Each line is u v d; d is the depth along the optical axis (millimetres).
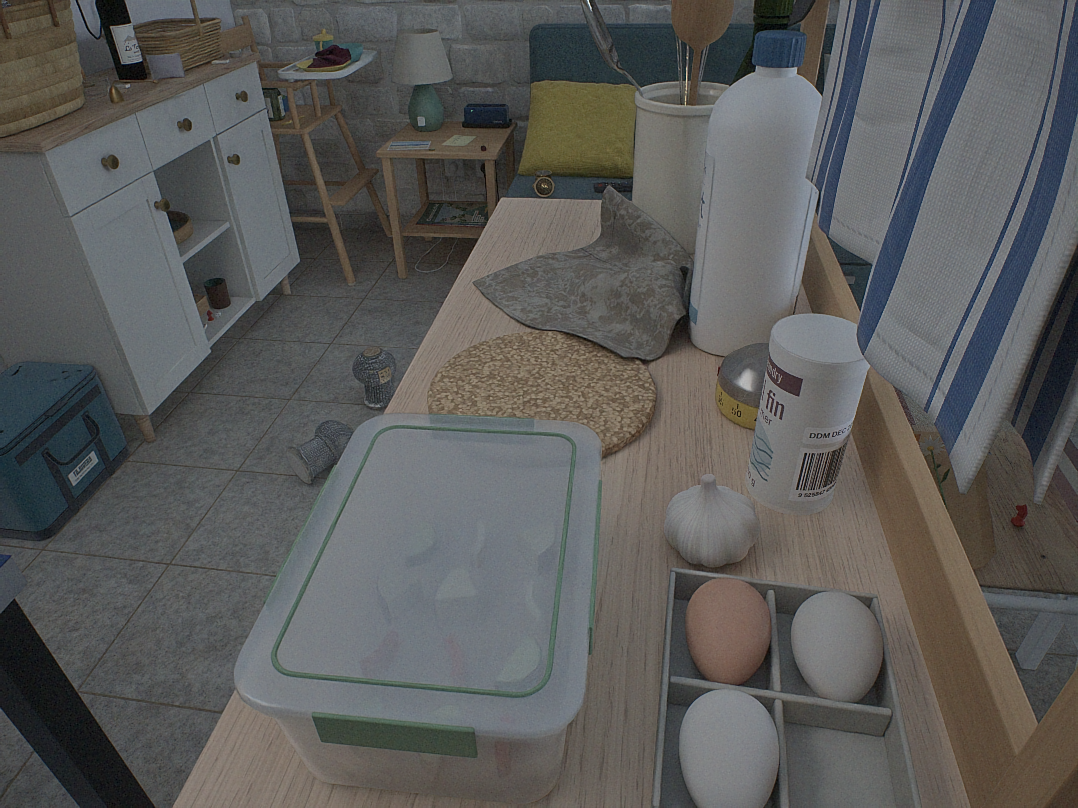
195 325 2134
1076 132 166
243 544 1724
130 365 1869
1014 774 261
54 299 1777
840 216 352
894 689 335
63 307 1787
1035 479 212
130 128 1806
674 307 622
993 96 206
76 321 1806
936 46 282
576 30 2571
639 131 759
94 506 1844
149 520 1798
